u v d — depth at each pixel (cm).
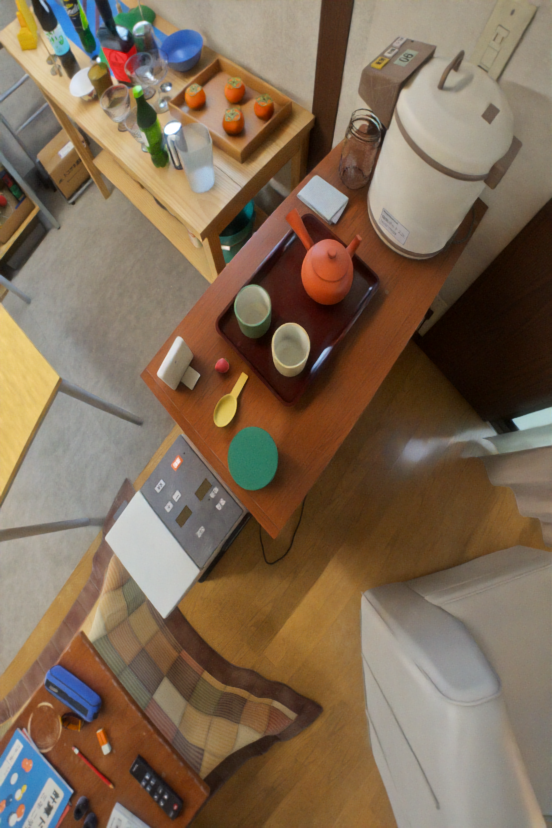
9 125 147.5
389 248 64.4
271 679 114.5
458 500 124.4
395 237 60.1
